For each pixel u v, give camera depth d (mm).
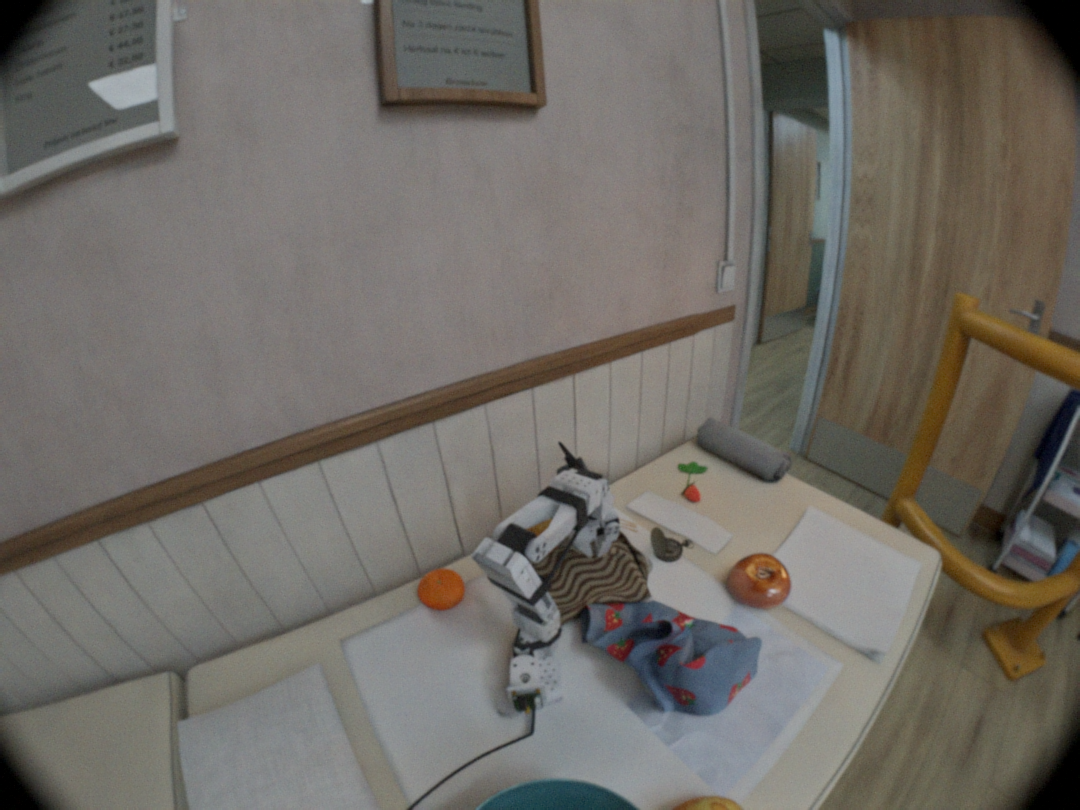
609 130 627
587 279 717
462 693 457
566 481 462
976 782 435
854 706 354
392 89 407
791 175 2941
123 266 326
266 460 490
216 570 502
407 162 481
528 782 270
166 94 266
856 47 986
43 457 310
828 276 1569
